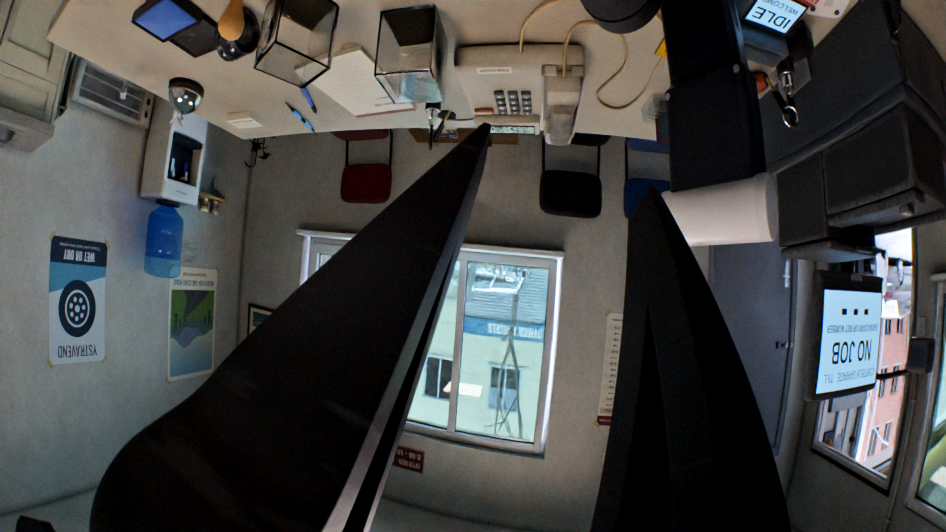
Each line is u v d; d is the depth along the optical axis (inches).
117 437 65.63
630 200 75.45
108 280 66.05
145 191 72.87
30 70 30.10
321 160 108.26
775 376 61.73
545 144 87.95
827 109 8.15
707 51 7.39
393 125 31.41
